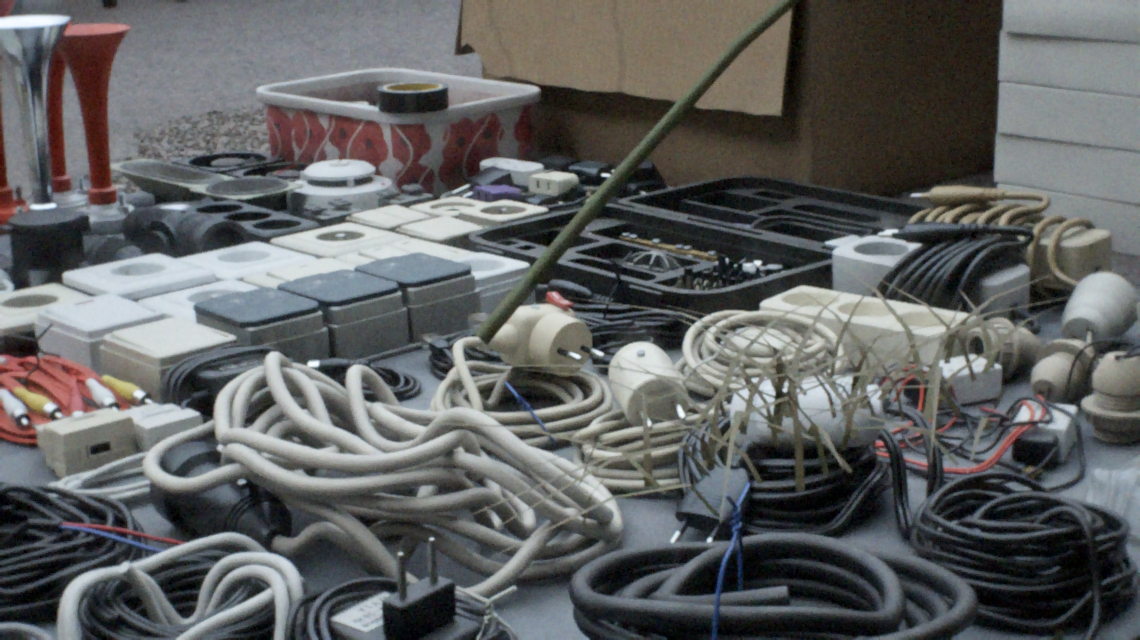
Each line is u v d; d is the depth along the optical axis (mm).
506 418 1064
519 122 1783
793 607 695
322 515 865
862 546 820
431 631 773
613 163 1810
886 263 1272
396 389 1160
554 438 1062
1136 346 1058
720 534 937
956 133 1760
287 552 885
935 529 846
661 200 1572
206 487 896
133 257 1399
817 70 1604
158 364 1130
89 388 1129
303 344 1196
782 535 809
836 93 1628
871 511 962
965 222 1347
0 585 851
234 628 793
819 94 1612
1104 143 1470
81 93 1599
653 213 1494
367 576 898
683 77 1672
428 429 905
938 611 756
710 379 1131
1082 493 981
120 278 1304
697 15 1655
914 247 1301
